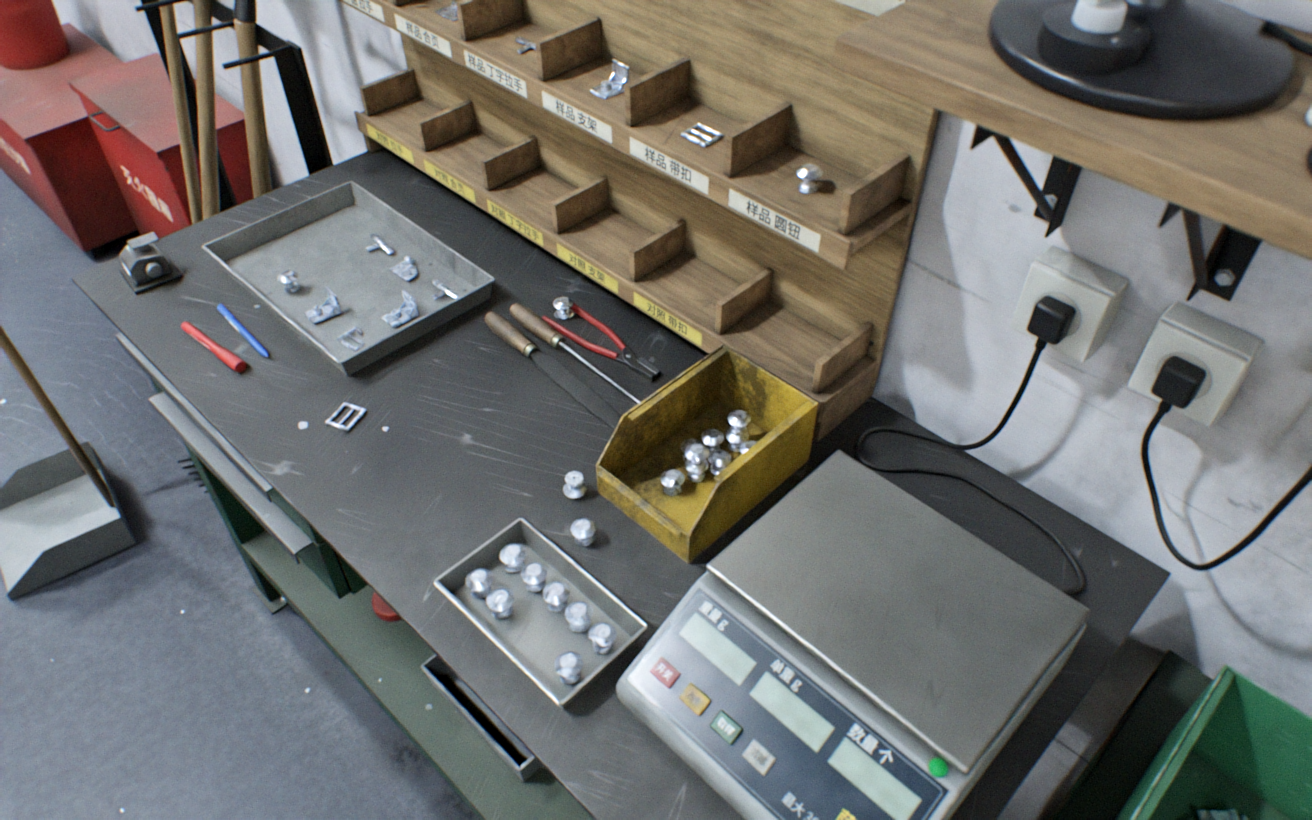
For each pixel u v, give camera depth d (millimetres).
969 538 959
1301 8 729
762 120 1063
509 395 1251
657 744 916
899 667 857
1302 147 607
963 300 1098
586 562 1063
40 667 1855
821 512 980
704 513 1026
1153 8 657
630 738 919
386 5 1375
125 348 1402
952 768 812
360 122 1625
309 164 1645
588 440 1195
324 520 1103
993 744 828
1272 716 917
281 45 1543
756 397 1180
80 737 1755
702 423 1213
